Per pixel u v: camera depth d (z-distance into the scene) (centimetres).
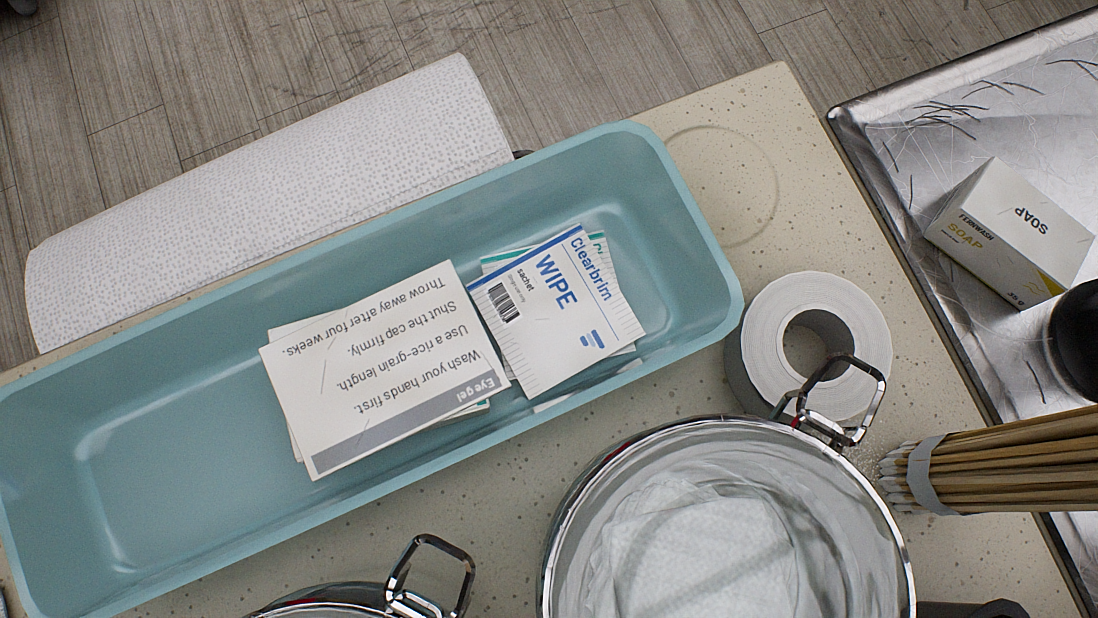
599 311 28.3
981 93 32.3
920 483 24.7
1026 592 27.1
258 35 136.7
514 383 28.7
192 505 27.5
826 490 19.5
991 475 21.1
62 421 26.9
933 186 31.1
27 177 129.4
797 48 137.0
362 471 27.7
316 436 25.8
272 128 131.9
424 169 39.3
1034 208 27.6
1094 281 29.8
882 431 28.6
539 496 27.9
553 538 19.5
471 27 137.3
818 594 18.5
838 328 27.7
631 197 29.6
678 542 18.8
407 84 41.5
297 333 26.6
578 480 22.6
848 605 18.5
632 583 18.6
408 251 27.9
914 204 30.9
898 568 19.0
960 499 22.9
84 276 39.1
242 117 132.5
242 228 39.1
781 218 30.7
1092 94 32.4
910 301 29.9
